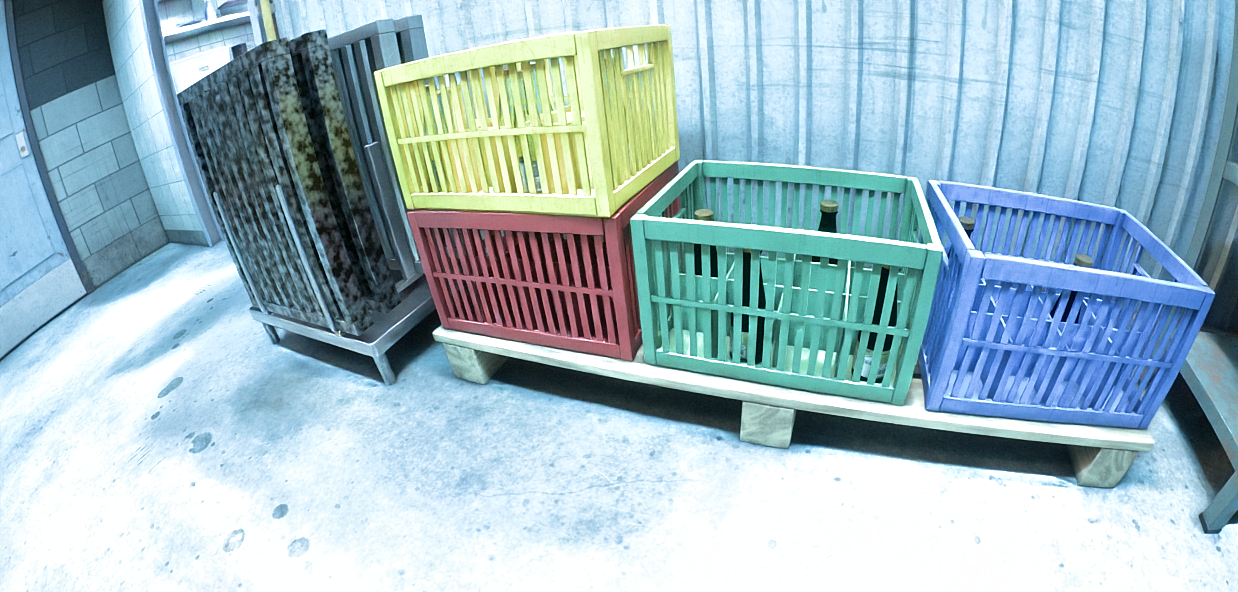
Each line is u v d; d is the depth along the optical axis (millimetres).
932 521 590
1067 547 493
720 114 900
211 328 1274
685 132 945
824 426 779
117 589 481
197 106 756
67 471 700
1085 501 543
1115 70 550
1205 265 605
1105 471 536
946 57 685
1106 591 415
